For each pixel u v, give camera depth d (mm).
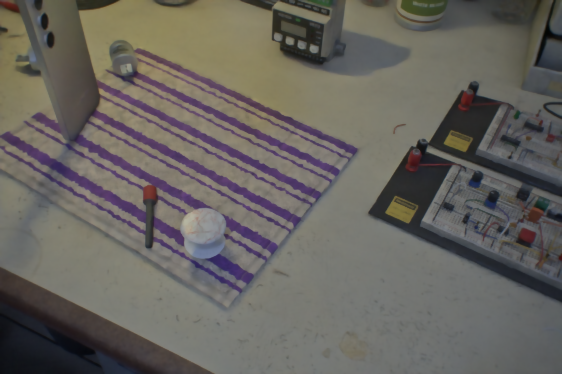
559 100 662
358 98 653
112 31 729
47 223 509
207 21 756
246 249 491
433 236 509
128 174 549
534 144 588
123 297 459
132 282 469
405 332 447
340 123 621
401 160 583
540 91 664
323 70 689
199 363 422
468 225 509
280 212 522
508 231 501
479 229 506
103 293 461
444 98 658
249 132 598
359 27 759
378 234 514
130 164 558
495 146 584
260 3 775
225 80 667
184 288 466
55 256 485
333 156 577
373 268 488
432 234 511
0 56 680
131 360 431
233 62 693
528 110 647
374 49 724
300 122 613
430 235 510
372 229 518
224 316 450
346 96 655
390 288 474
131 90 640
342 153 581
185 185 541
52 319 452
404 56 715
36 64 646
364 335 443
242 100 636
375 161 581
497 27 769
